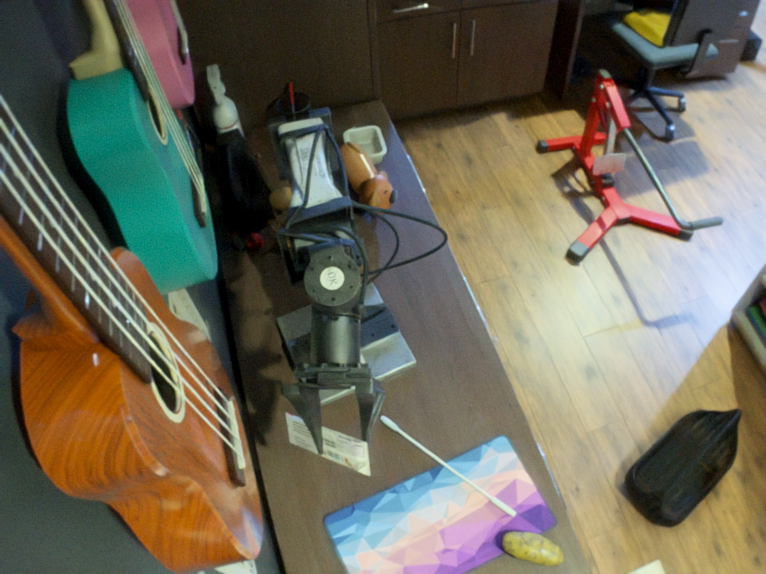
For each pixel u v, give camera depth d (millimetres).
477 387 1046
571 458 1830
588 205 2417
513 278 2219
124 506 302
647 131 2685
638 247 2293
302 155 763
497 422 1008
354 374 626
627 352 2035
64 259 202
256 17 1201
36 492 270
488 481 947
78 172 476
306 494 943
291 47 1295
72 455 241
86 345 253
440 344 1095
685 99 2732
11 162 171
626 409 1916
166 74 624
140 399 263
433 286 1165
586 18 3268
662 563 1619
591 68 2927
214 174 1352
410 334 1107
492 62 2492
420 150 2606
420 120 2721
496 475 953
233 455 388
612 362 2015
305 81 1387
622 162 2359
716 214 2392
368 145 1386
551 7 2317
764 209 2412
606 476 1791
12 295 306
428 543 893
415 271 1186
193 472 307
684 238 2315
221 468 367
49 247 198
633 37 2350
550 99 2808
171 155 496
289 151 776
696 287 2182
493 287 2198
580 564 866
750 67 3060
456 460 969
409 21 2202
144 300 315
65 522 291
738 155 2608
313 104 1452
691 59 2321
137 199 464
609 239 2316
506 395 1036
